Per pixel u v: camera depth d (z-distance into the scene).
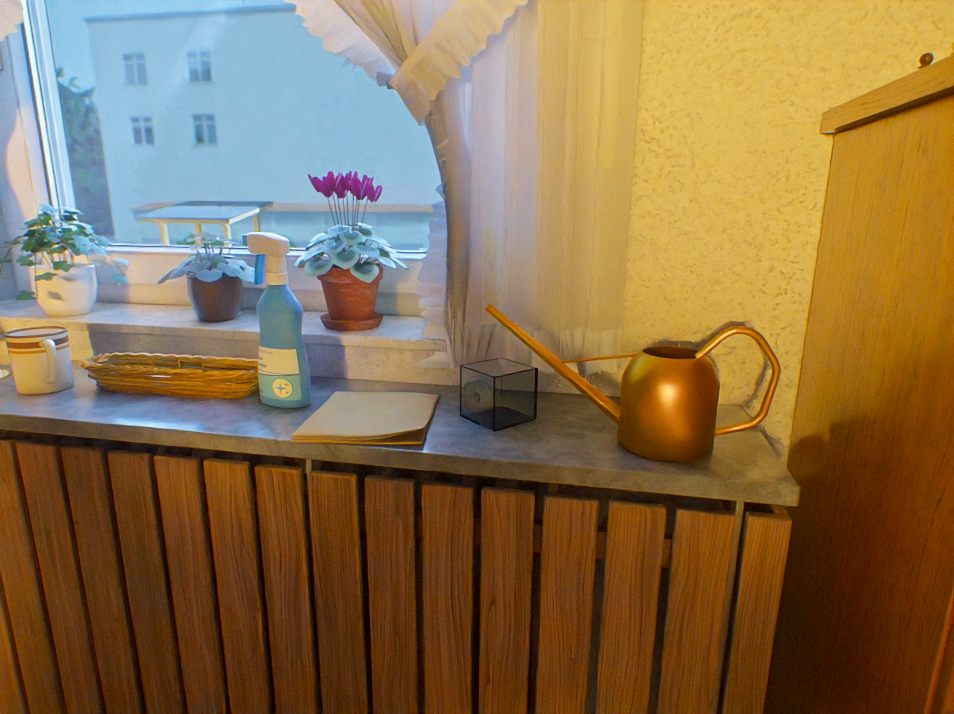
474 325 0.911
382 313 1.213
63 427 0.828
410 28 0.832
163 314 1.193
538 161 0.838
